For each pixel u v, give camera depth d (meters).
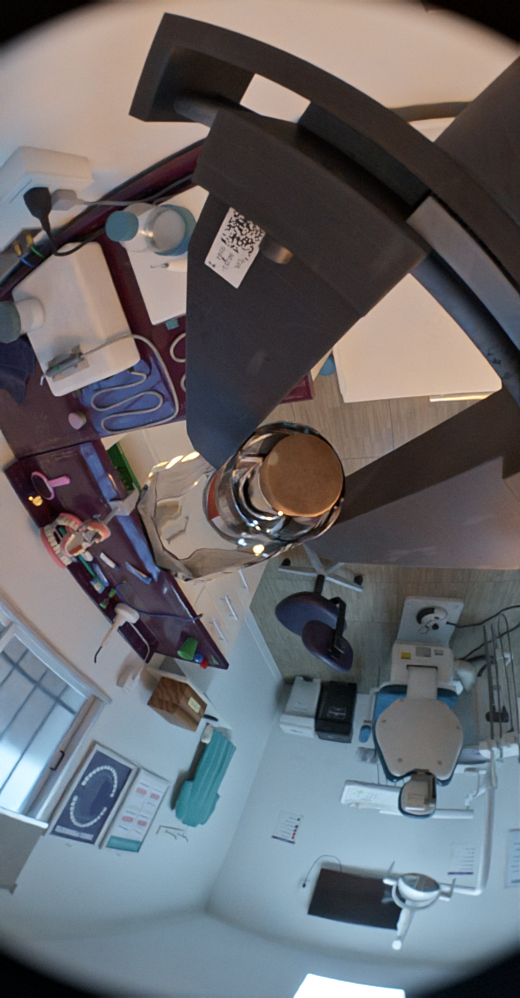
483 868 0.906
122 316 0.551
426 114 0.291
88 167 0.280
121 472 1.191
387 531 0.085
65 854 0.836
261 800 2.382
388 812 1.795
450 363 0.496
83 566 1.225
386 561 0.095
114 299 0.529
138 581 1.153
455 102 0.241
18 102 0.126
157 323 0.519
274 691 3.117
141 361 0.627
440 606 1.942
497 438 0.055
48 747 1.005
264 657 2.908
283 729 2.826
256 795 2.433
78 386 0.592
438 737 1.289
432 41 0.123
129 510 0.916
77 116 0.186
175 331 0.569
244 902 1.578
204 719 1.855
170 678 1.507
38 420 0.832
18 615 0.950
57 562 0.972
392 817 1.962
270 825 2.162
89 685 1.187
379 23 0.109
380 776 2.306
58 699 1.107
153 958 0.673
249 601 1.690
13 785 0.810
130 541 1.014
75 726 1.145
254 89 0.225
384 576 1.986
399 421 1.412
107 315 0.517
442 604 1.926
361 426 1.488
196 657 1.352
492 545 0.068
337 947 1.115
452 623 1.981
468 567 0.078
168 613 1.226
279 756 2.725
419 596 1.987
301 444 0.083
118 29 0.090
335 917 1.315
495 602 1.821
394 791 1.558
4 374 0.737
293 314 0.054
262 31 0.126
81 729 1.148
